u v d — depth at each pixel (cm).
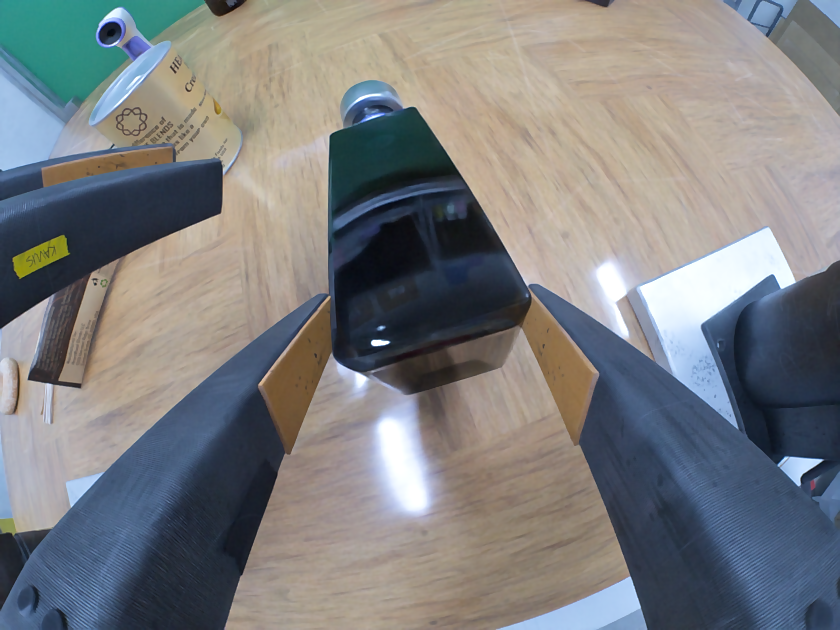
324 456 16.3
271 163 21.7
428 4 25.7
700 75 19.8
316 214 19.9
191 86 15.8
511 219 18.1
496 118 20.1
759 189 16.4
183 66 14.6
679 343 13.8
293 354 7.1
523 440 15.3
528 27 22.9
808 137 16.8
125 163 7.4
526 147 19.2
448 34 23.5
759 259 14.0
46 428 19.9
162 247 21.6
